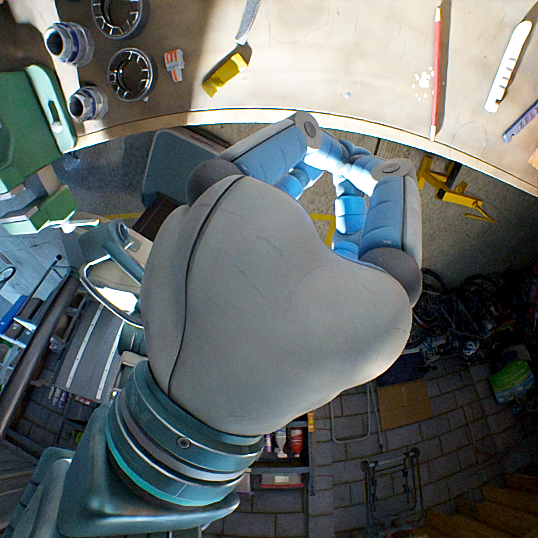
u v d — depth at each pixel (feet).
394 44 0.446
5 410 0.636
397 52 0.467
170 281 0.174
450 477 3.318
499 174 0.745
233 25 0.445
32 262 5.943
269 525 3.035
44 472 0.168
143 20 0.372
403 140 0.746
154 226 2.776
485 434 3.947
